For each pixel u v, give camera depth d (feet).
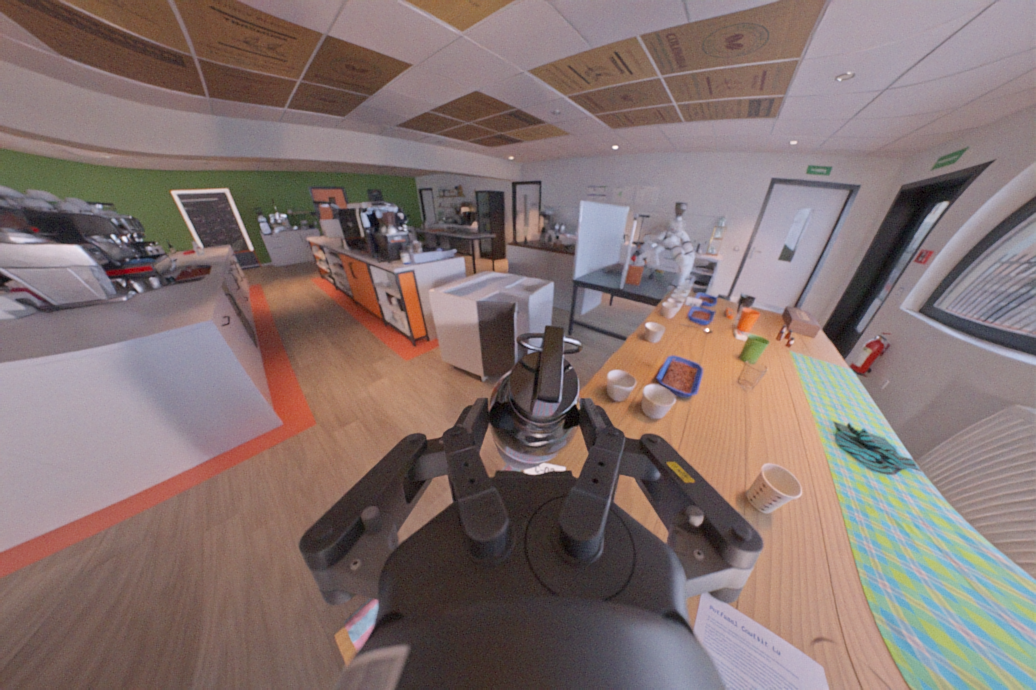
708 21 3.491
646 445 0.339
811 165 9.333
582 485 0.250
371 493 0.250
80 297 4.169
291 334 9.244
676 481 0.270
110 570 2.708
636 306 13.245
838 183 8.964
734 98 5.994
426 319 8.734
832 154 8.668
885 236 7.947
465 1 3.477
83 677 2.109
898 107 4.722
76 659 2.190
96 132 5.484
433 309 6.559
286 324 10.018
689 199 13.036
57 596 2.536
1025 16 3.032
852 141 7.008
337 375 7.118
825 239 10.188
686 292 4.833
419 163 13.181
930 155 6.335
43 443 2.795
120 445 3.277
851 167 8.496
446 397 6.524
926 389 4.512
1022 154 4.384
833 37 3.264
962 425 3.653
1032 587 0.981
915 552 1.067
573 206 17.605
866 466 1.559
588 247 8.971
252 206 18.446
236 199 17.484
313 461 4.616
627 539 0.207
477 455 0.297
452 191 24.708
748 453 1.754
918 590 0.941
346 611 2.726
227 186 16.778
